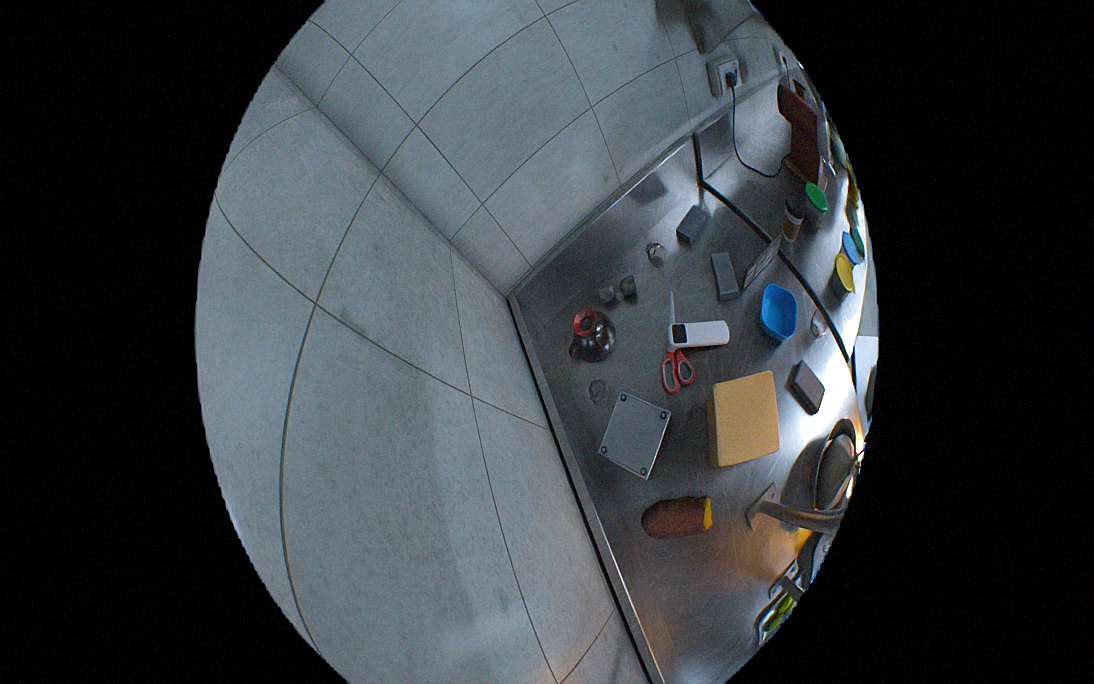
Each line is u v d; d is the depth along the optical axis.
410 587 0.100
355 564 0.080
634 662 0.176
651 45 0.328
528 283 0.616
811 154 0.251
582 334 0.560
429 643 0.078
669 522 0.334
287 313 0.111
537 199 0.517
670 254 0.585
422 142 0.354
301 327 0.121
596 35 0.307
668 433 0.394
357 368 0.161
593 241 0.607
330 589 0.054
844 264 0.189
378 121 0.292
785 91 0.211
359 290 0.200
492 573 0.161
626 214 0.587
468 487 0.203
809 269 0.319
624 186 0.566
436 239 0.440
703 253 0.529
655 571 0.342
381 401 0.169
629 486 0.449
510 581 0.169
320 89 0.185
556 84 0.366
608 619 0.223
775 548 0.198
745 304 0.427
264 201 0.097
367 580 0.079
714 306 0.474
